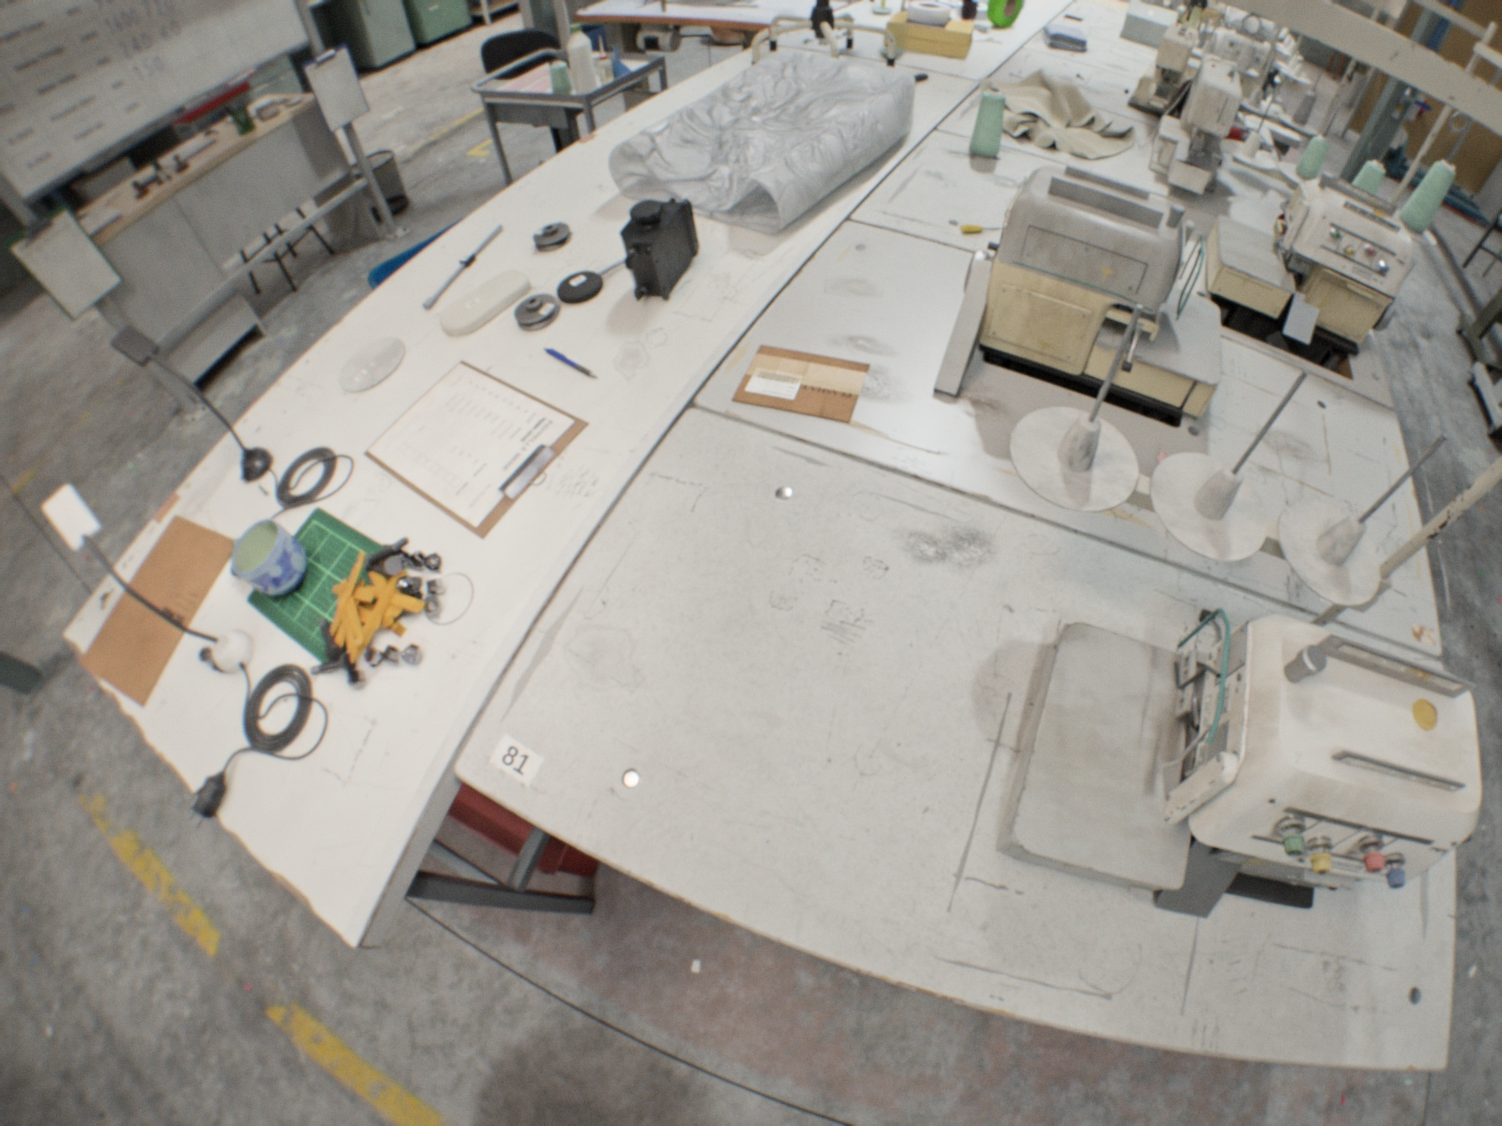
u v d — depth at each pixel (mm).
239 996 751
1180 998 525
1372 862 392
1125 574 805
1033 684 704
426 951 951
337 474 717
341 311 1944
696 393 893
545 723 591
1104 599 779
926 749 646
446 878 644
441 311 931
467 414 807
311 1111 681
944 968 525
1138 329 853
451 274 991
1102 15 2883
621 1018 982
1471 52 3910
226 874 881
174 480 1390
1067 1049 1072
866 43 1976
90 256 985
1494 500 2254
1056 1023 504
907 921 546
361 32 3323
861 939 530
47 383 1468
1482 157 4574
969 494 844
